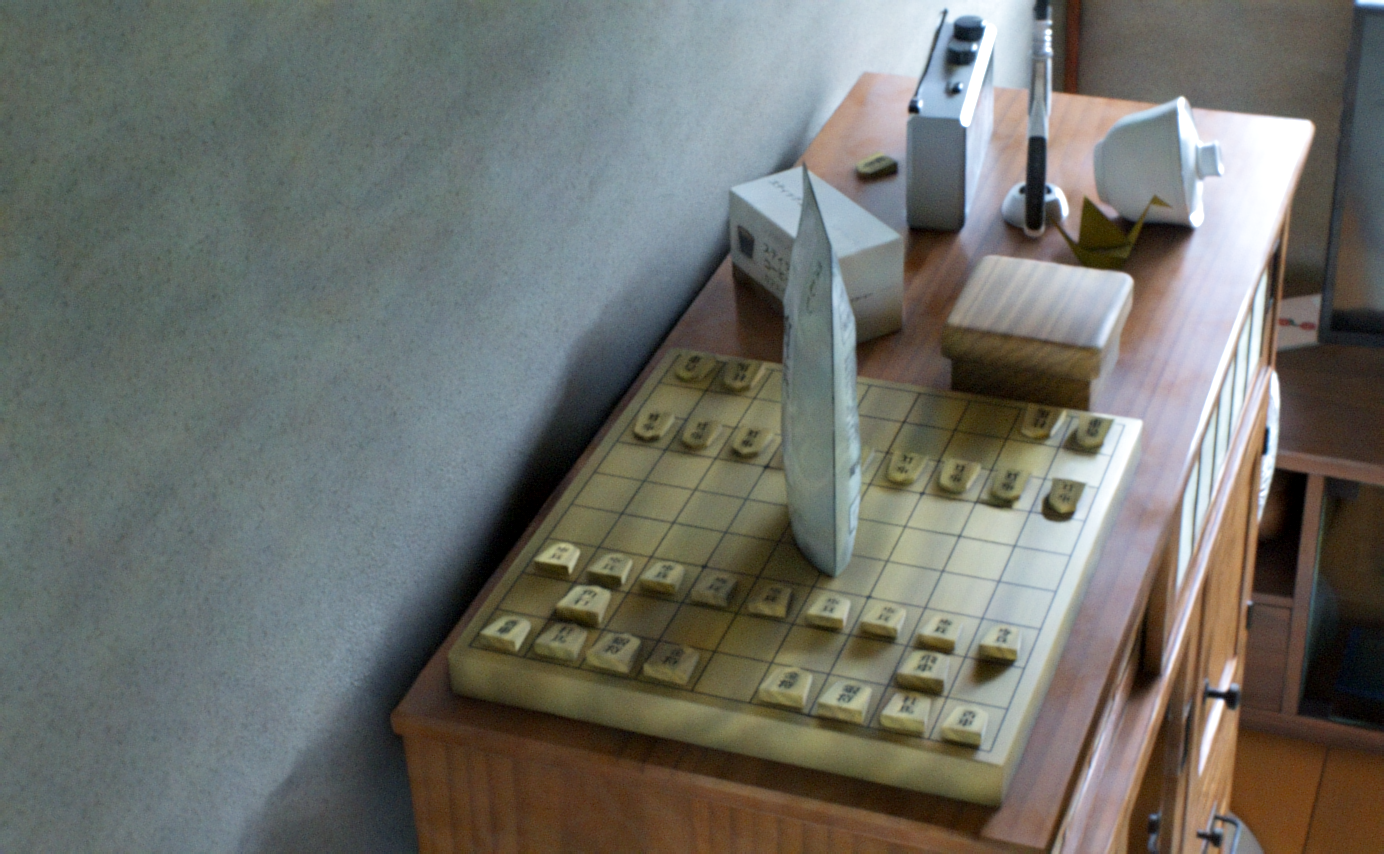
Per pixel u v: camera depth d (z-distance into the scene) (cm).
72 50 105.8
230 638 127.5
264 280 124.9
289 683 134.6
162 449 118.1
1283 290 306.6
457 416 150.2
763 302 178.3
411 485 145.5
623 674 137.5
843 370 136.8
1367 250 278.5
